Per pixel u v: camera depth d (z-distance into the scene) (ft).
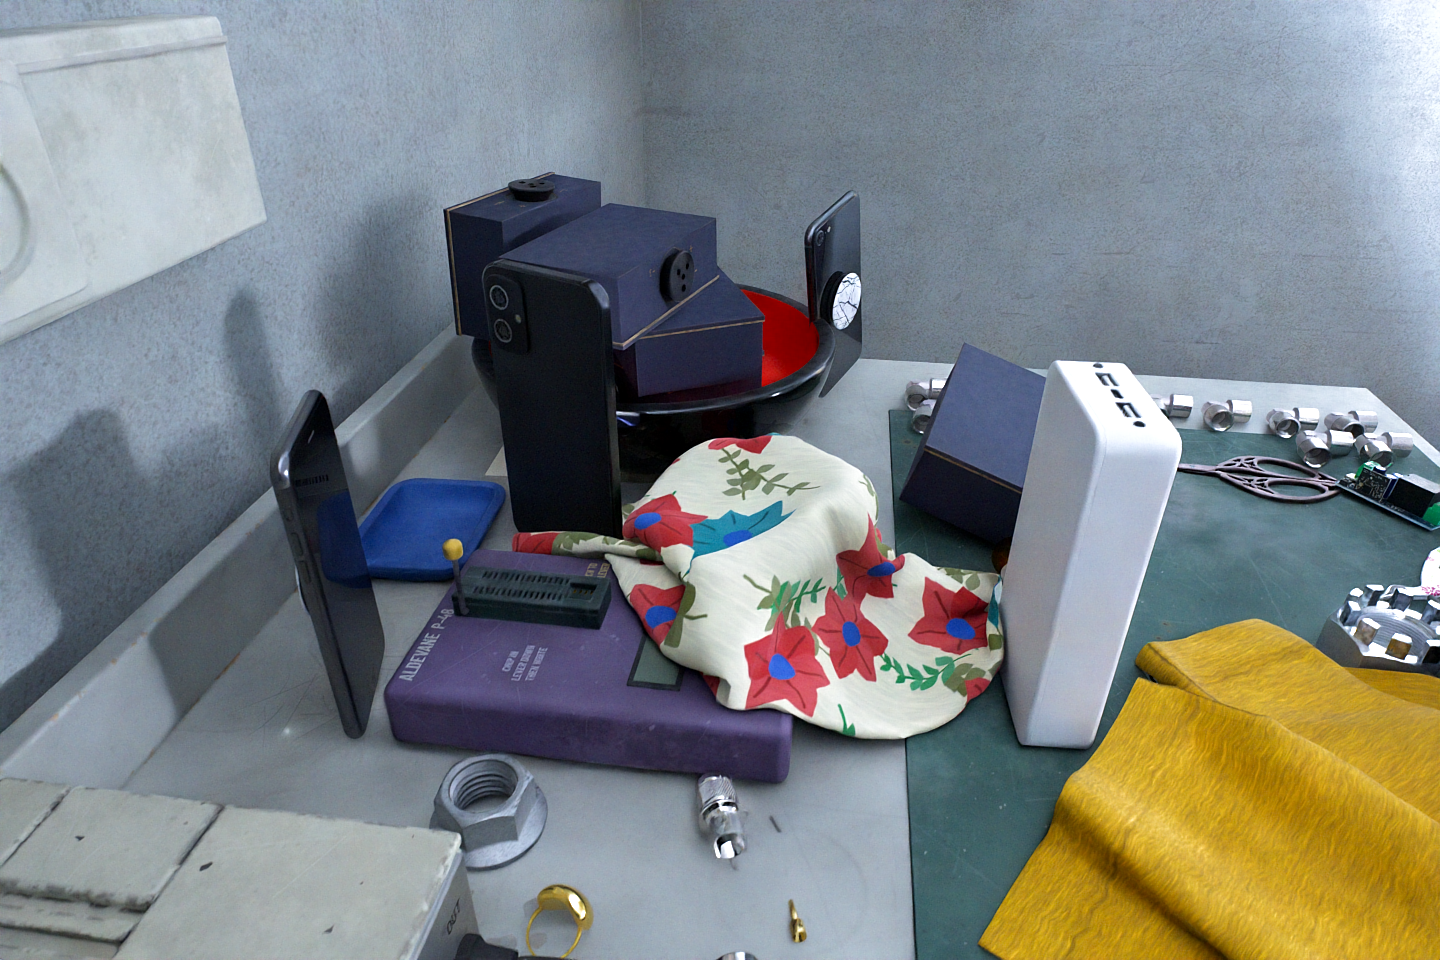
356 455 1.736
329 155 1.791
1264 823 1.122
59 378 1.204
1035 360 4.781
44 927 0.792
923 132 4.298
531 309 1.427
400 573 1.568
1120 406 1.085
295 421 1.112
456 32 2.315
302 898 0.817
